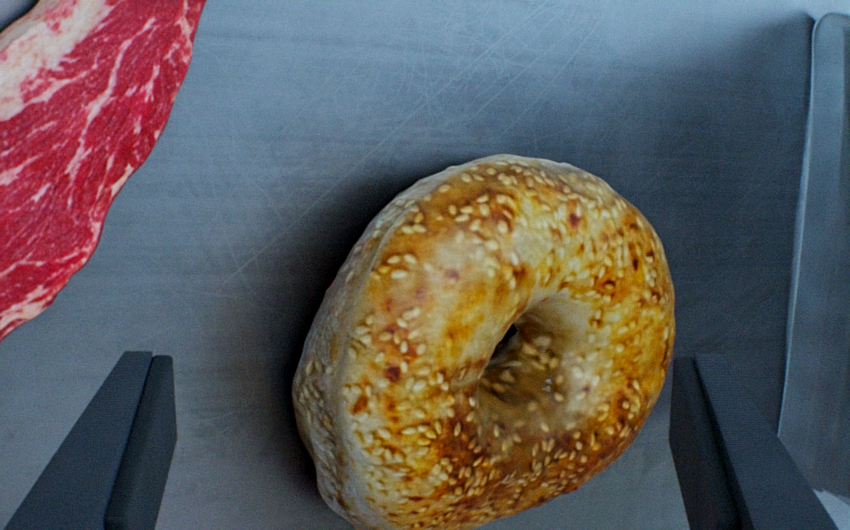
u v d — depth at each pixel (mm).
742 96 475
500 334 392
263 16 375
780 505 152
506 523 455
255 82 378
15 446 361
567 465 418
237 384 393
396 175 408
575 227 400
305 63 385
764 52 477
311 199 394
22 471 363
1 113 330
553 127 435
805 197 498
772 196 493
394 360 377
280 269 393
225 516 399
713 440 167
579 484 432
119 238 366
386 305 378
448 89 411
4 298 340
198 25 366
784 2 478
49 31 333
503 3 416
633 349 421
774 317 505
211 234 380
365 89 397
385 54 398
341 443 391
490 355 392
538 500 424
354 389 380
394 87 401
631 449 479
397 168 407
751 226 490
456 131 416
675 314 478
